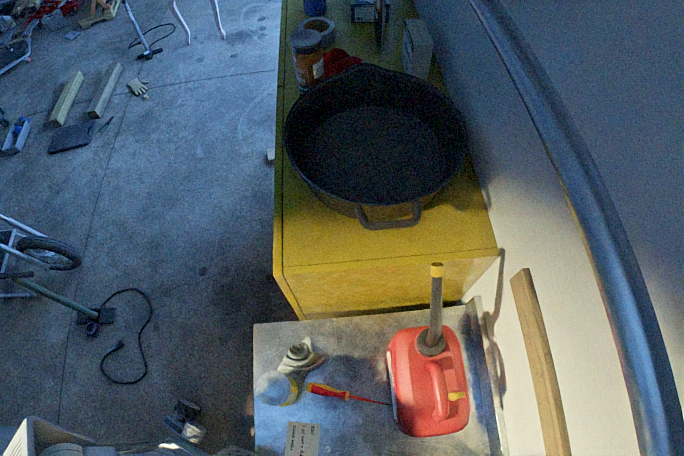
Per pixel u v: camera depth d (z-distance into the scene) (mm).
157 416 1572
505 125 634
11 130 2463
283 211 775
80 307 1661
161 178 2217
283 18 1122
